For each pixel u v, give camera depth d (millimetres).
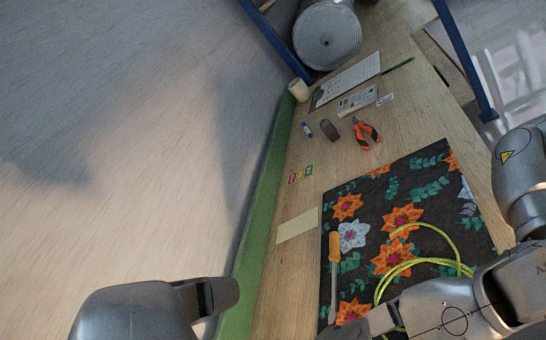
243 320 653
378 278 536
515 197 260
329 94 1262
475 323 212
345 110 1034
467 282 229
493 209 479
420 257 498
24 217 458
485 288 225
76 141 590
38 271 443
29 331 394
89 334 69
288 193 945
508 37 2052
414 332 258
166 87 880
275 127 1190
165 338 72
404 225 571
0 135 471
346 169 830
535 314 172
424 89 842
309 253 702
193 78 1006
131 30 856
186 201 761
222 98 1097
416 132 742
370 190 705
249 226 805
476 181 537
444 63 2137
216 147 949
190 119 907
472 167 563
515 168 275
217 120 1014
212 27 1269
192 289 157
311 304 598
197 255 717
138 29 883
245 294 691
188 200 768
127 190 642
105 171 617
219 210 841
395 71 1028
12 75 524
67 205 526
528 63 1753
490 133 1622
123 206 618
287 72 1773
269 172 1002
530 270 179
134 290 97
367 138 866
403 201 618
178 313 86
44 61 593
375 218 637
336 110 1123
